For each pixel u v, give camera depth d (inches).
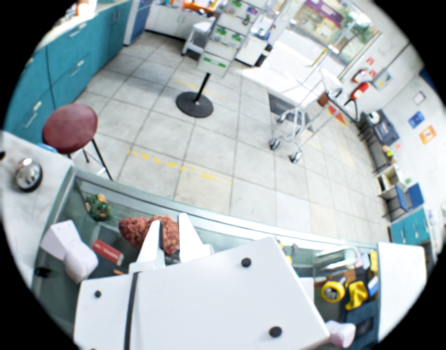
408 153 109.44
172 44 103.43
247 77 113.48
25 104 28.34
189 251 5.03
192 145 70.37
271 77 128.68
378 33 90.86
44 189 12.72
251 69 122.55
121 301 3.49
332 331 14.36
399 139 120.12
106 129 58.96
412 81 105.11
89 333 2.62
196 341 2.63
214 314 3.10
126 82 72.93
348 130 145.19
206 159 69.80
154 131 66.69
